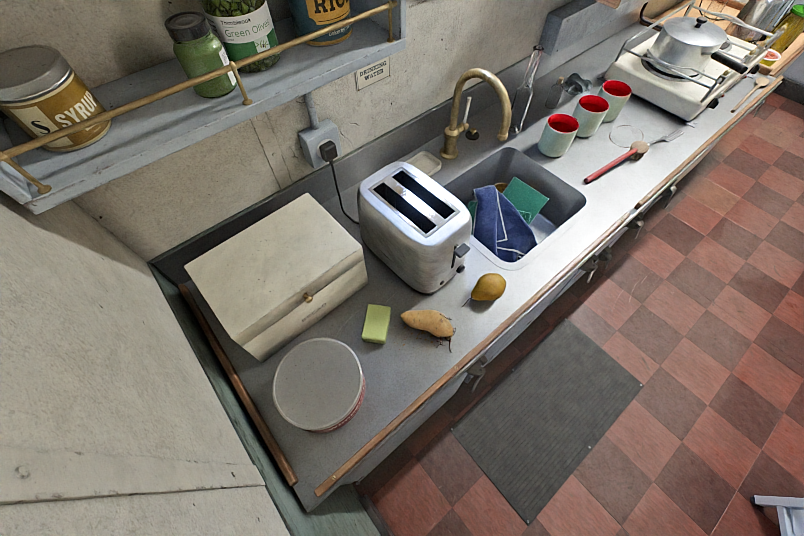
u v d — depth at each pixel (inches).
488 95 46.12
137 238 27.94
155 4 19.43
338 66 21.01
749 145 95.74
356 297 33.10
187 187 27.80
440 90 39.60
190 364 23.47
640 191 39.86
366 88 32.70
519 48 43.95
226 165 28.71
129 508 10.53
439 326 29.66
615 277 74.54
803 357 65.45
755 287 73.12
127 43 19.76
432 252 27.36
